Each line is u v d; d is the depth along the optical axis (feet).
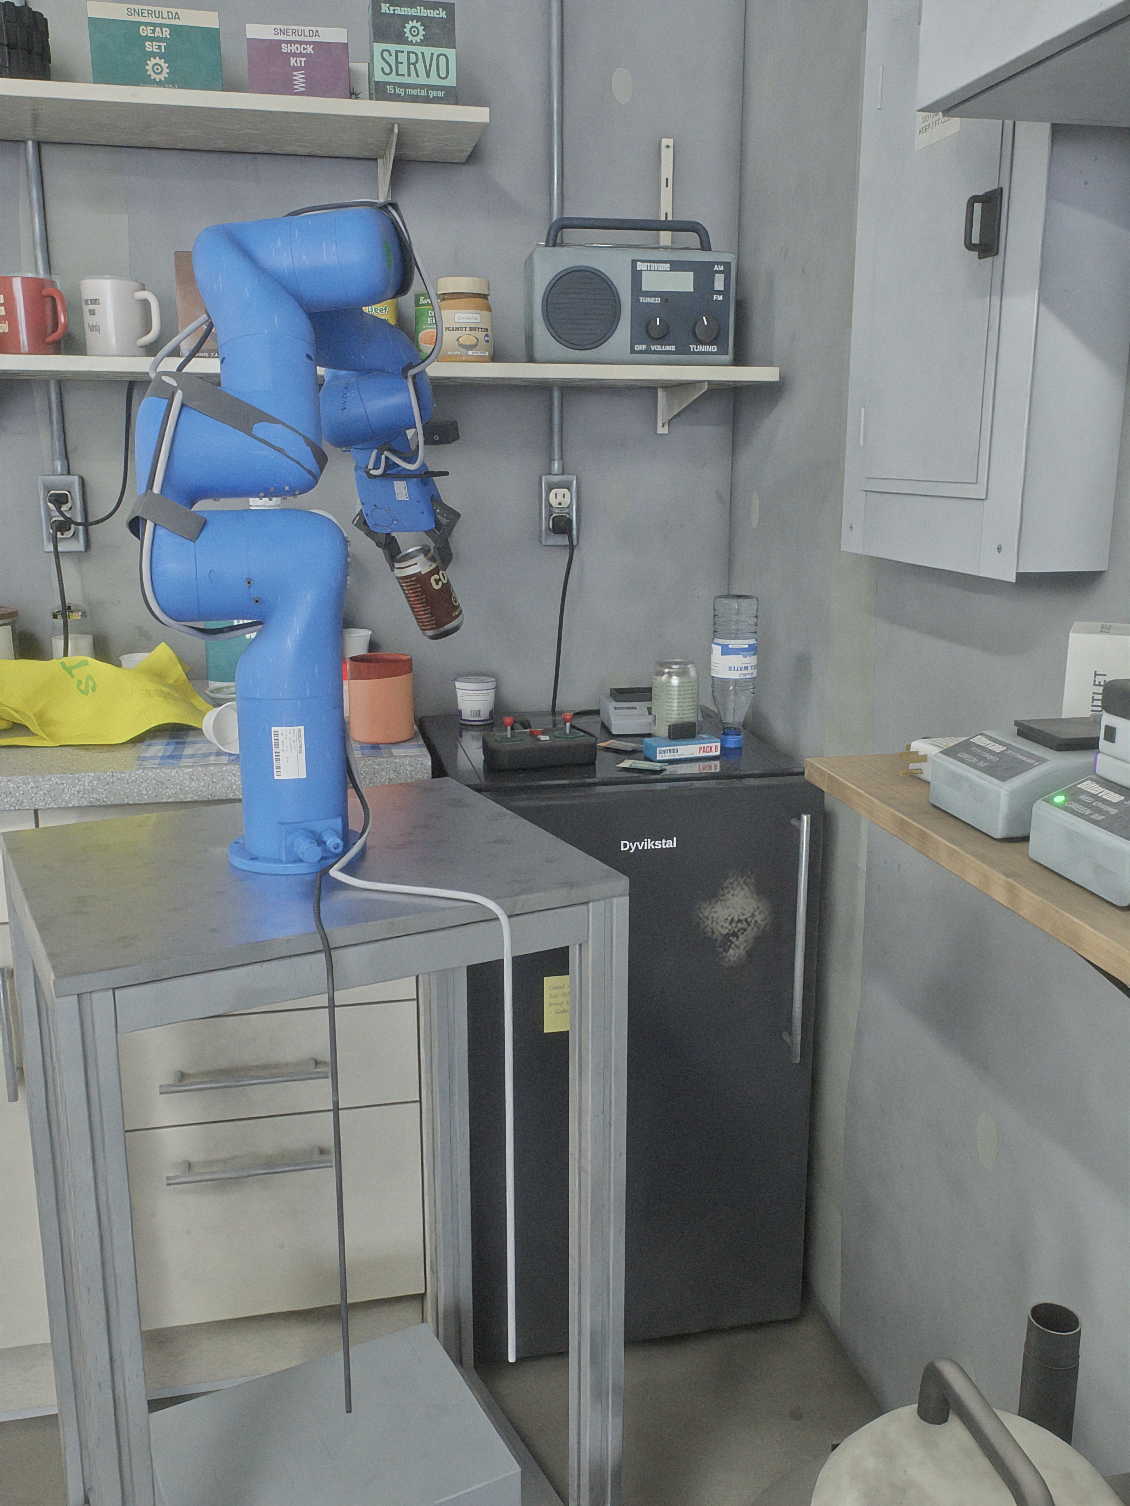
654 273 6.147
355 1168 5.535
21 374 5.778
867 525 4.714
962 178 3.921
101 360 5.497
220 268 3.718
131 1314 3.300
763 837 5.527
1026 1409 3.659
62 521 6.247
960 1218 4.947
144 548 3.523
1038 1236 4.414
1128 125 3.317
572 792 5.359
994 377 3.816
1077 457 3.765
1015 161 3.670
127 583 6.558
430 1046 5.043
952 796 3.033
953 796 3.028
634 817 5.381
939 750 3.326
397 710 5.217
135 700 5.250
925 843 2.963
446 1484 4.268
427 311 6.211
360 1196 5.569
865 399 4.683
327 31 5.598
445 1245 5.170
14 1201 5.249
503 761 5.636
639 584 7.124
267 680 3.691
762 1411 5.733
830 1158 6.172
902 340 4.345
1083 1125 4.123
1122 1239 3.952
